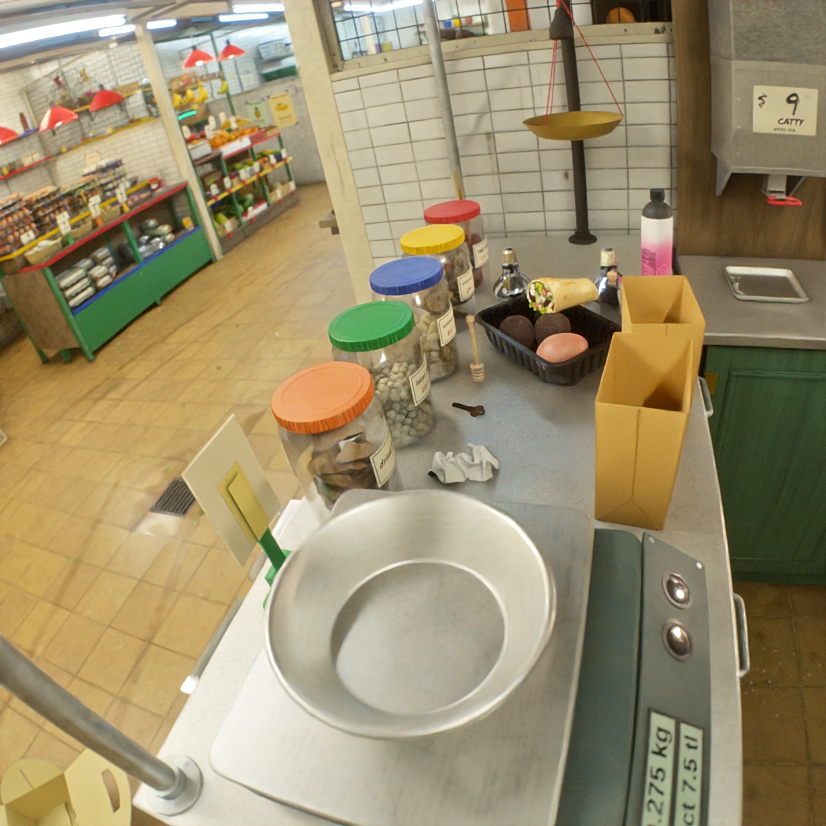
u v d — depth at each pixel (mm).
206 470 445
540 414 735
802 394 892
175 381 2851
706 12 815
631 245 1143
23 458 2543
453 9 7854
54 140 4382
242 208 4924
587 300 816
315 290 3471
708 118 947
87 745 322
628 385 593
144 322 3706
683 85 924
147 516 1996
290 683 329
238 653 519
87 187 3484
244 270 4129
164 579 1720
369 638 404
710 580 479
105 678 1424
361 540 450
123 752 346
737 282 1010
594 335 828
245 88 7092
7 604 1720
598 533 470
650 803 290
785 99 725
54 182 4463
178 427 2469
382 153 1265
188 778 409
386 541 455
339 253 3978
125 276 3578
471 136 1177
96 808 954
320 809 305
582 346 748
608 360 534
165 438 2415
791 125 748
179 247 4076
